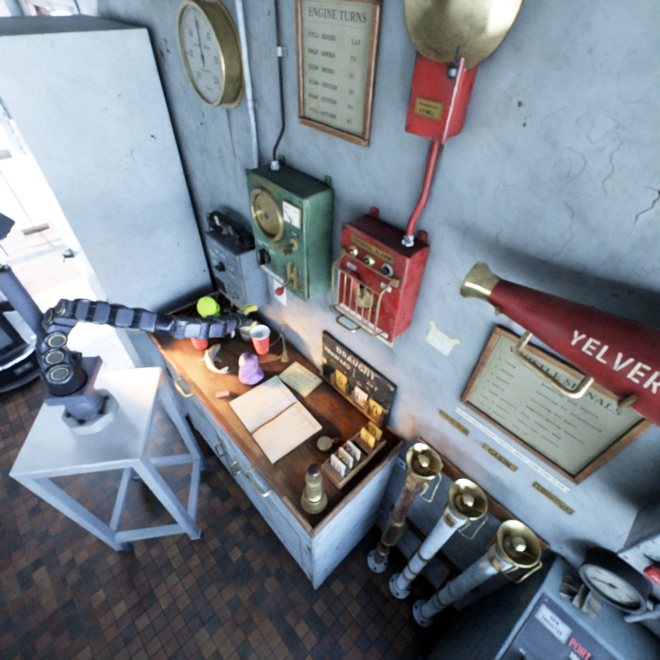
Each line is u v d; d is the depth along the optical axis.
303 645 1.555
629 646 0.825
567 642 0.841
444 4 0.484
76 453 1.177
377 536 1.863
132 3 1.218
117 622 1.595
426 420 1.112
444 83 0.551
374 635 1.584
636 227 0.511
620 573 0.783
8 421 2.279
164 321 0.954
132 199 1.420
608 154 0.496
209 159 1.340
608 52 0.450
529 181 0.584
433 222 0.755
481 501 0.949
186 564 1.756
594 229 0.550
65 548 1.792
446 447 1.102
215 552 1.795
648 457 0.656
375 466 1.204
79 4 1.535
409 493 1.126
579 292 0.608
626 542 0.670
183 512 1.566
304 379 1.452
